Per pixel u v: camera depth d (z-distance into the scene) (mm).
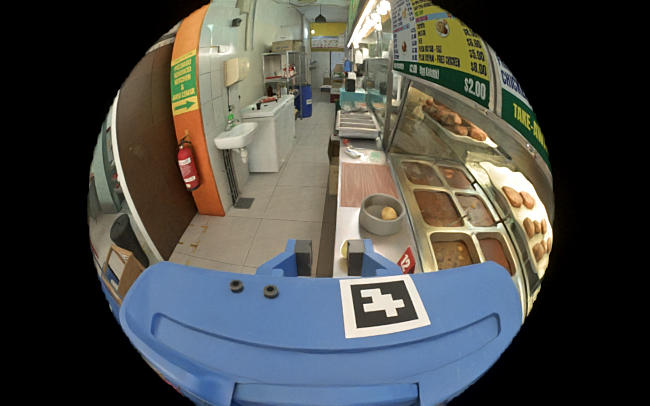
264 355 56
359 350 58
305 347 59
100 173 1655
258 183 2714
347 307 74
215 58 1457
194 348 52
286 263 119
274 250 1882
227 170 2089
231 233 2033
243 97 2704
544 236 272
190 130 1615
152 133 1326
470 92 341
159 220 1583
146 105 1109
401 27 690
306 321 69
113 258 1518
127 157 1044
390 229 815
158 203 1563
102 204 2034
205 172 1888
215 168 1950
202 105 1521
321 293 82
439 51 426
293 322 68
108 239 1746
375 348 58
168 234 1726
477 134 649
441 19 284
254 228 2093
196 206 2255
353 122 1721
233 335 60
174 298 71
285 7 3233
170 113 1518
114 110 657
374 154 1393
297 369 52
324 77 8232
